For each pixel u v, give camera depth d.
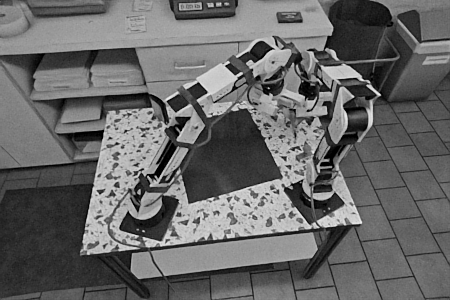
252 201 0.974
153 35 1.223
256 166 1.059
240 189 1.000
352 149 1.991
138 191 0.823
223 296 1.436
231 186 1.008
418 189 1.801
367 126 0.643
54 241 1.593
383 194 1.780
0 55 1.252
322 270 1.511
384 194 1.780
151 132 1.162
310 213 0.932
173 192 0.996
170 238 0.899
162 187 0.812
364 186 1.815
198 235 0.904
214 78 0.700
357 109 0.644
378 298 1.430
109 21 1.291
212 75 0.706
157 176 0.850
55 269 1.503
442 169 1.890
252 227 0.919
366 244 1.593
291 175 1.037
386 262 1.534
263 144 1.122
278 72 0.779
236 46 1.290
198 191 0.996
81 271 1.497
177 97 0.689
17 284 1.463
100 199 0.981
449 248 1.579
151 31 1.242
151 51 1.267
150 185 0.790
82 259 1.534
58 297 1.434
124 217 0.925
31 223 1.656
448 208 1.723
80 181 1.838
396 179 1.845
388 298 1.430
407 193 1.784
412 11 1.852
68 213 1.693
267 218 0.938
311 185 0.863
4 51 1.188
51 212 1.697
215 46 1.279
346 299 1.427
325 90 1.956
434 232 1.633
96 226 0.923
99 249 0.878
